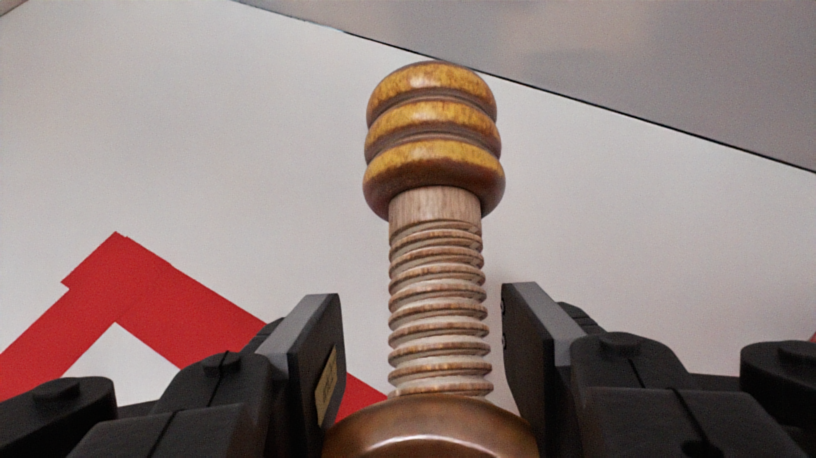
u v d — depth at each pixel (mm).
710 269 224
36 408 55
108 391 58
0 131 328
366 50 346
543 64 292
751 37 222
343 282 236
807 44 212
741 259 226
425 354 103
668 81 259
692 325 209
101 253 259
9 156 312
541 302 86
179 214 270
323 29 366
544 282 227
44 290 248
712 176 255
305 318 86
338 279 237
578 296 222
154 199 279
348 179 275
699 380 61
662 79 260
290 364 70
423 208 116
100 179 292
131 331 230
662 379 52
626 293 221
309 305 94
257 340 88
